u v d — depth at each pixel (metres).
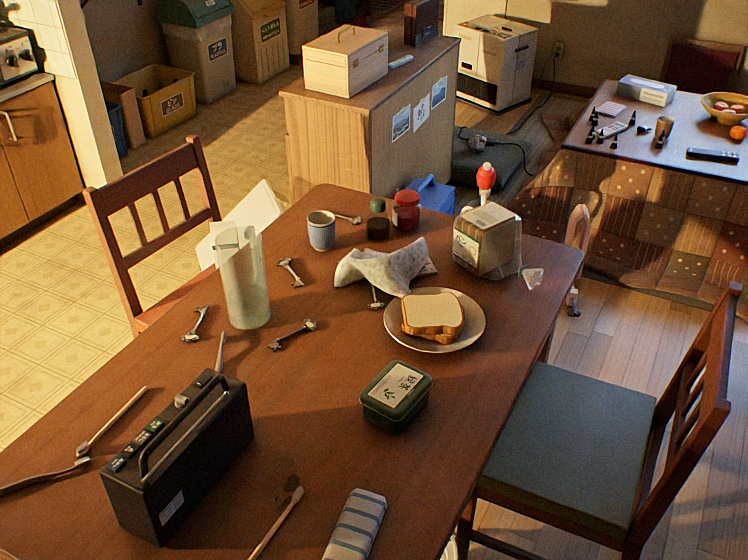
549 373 1.723
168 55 4.145
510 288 1.558
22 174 2.841
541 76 4.235
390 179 2.615
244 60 4.307
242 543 1.060
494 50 3.807
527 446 1.543
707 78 3.713
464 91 4.092
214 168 3.489
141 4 3.847
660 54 3.855
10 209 2.837
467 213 1.577
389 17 5.449
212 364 1.370
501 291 1.549
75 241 2.975
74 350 2.432
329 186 1.928
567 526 1.474
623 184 2.784
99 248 2.932
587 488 1.454
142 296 2.671
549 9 4.001
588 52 4.029
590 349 2.420
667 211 2.741
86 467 1.174
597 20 3.912
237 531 1.076
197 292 1.553
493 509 1.912
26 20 2.736
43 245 2.952
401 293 1.487
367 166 2.423
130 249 2.924
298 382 1.330
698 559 1.791
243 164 3.521
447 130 3.024
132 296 1.889
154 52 4.039
